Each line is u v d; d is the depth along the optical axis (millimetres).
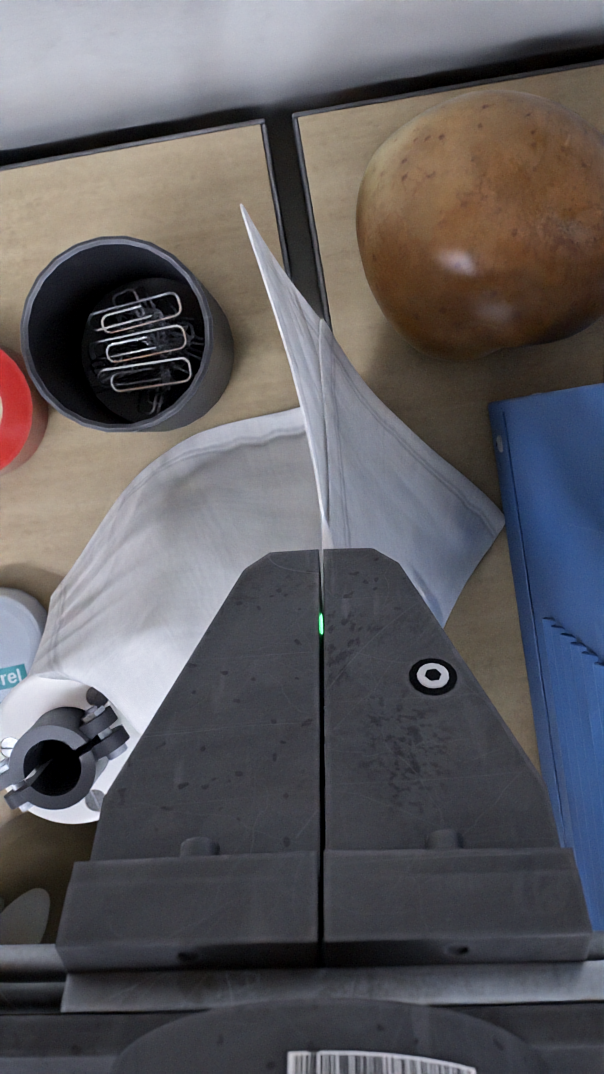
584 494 222
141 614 265
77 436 347
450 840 126
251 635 167
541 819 135
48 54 281
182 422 320
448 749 145
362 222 291
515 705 354
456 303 279
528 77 332
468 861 123
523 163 268
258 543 312
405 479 307
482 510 338
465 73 357
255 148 336
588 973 117
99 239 275
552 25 323
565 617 264
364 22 296
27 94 308
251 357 343
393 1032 99
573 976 117
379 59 329
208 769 145
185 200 338
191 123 362
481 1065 100
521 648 352
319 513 335
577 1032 111
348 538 224
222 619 171
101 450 347
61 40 273
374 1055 96
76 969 121
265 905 120
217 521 309
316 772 143
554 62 360
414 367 342
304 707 153
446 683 156
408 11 293
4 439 329
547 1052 110
